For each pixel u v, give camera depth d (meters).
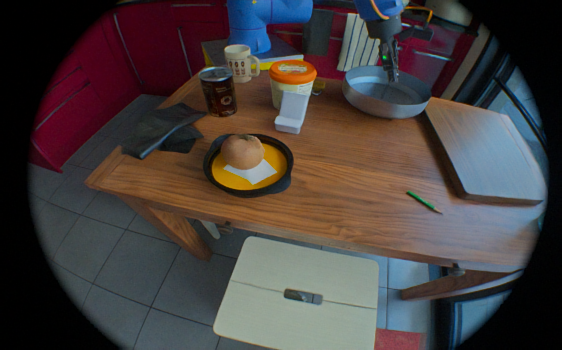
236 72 0.637
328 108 0.603
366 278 0.602
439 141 0.508
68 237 1.036
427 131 0.562
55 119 1.168
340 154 0.489
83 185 1.261
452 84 1.233
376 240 0.361
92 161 1.392
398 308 0.918
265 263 0.619
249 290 0.570
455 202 0.417
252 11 0.810
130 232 1.091
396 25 0.424
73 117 1.301
